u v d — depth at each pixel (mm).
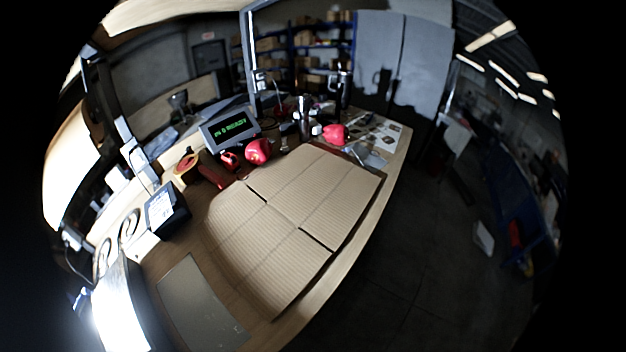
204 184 397
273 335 166
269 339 159
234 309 191
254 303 199
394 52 1069
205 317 168
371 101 1709
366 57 1327
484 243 855
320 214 323
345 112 746
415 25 654
